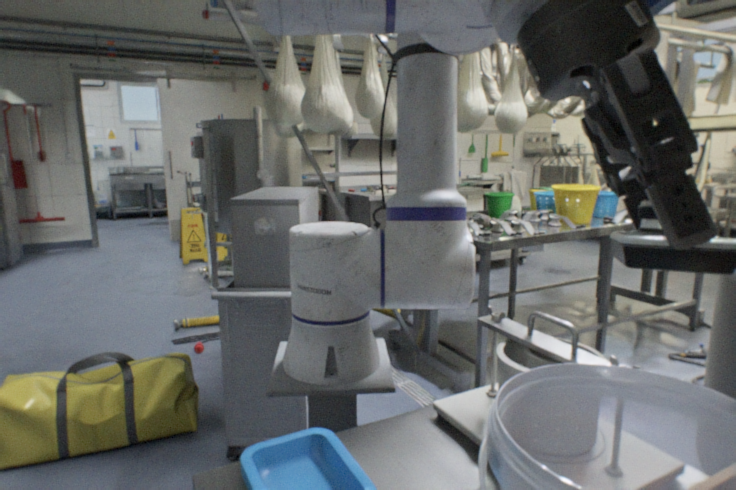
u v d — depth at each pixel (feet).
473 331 11.252
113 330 11.453
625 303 13.222
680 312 11.747
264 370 6.269
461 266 2.900
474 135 17.357
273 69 23.686
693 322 11.089
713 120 11.023
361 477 1.753
